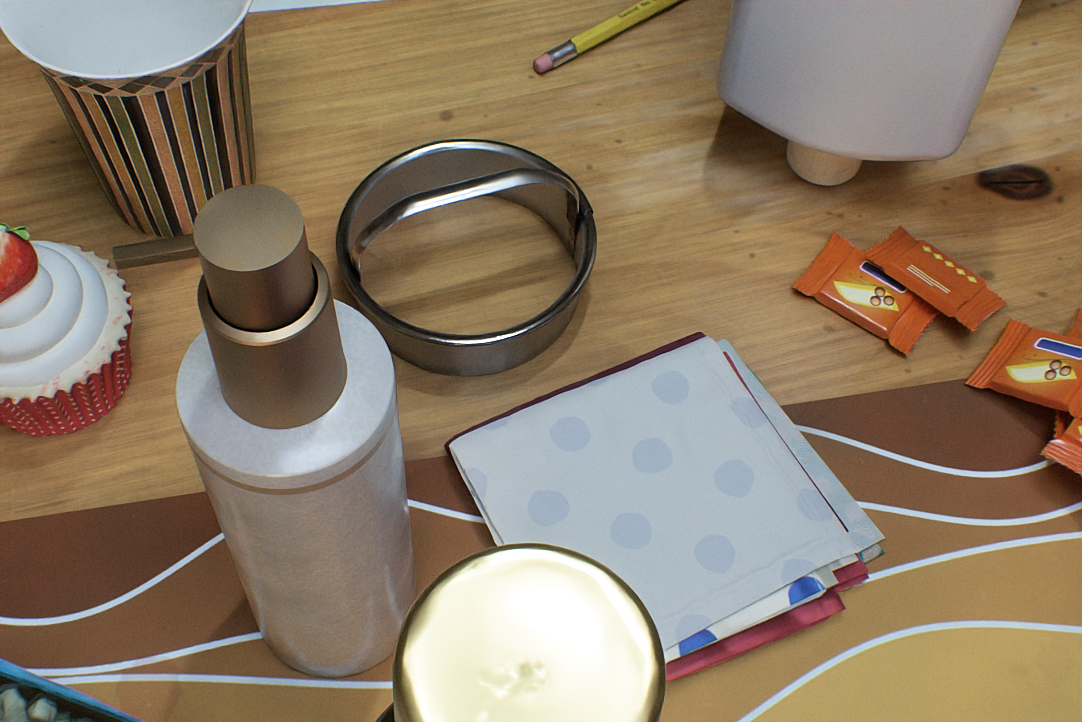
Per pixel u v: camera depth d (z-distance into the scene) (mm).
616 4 640
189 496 499
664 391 507
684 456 493
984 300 549
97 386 497
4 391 479
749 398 511
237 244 301
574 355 538
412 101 606
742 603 464
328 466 344
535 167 551
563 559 173
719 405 505
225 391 344
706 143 597
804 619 472
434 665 166
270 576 397
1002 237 573
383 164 548
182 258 305
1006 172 591
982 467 512
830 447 516
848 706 463
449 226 570
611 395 506
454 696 164
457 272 558
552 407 502
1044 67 624
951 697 466
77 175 580
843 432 519
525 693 164
